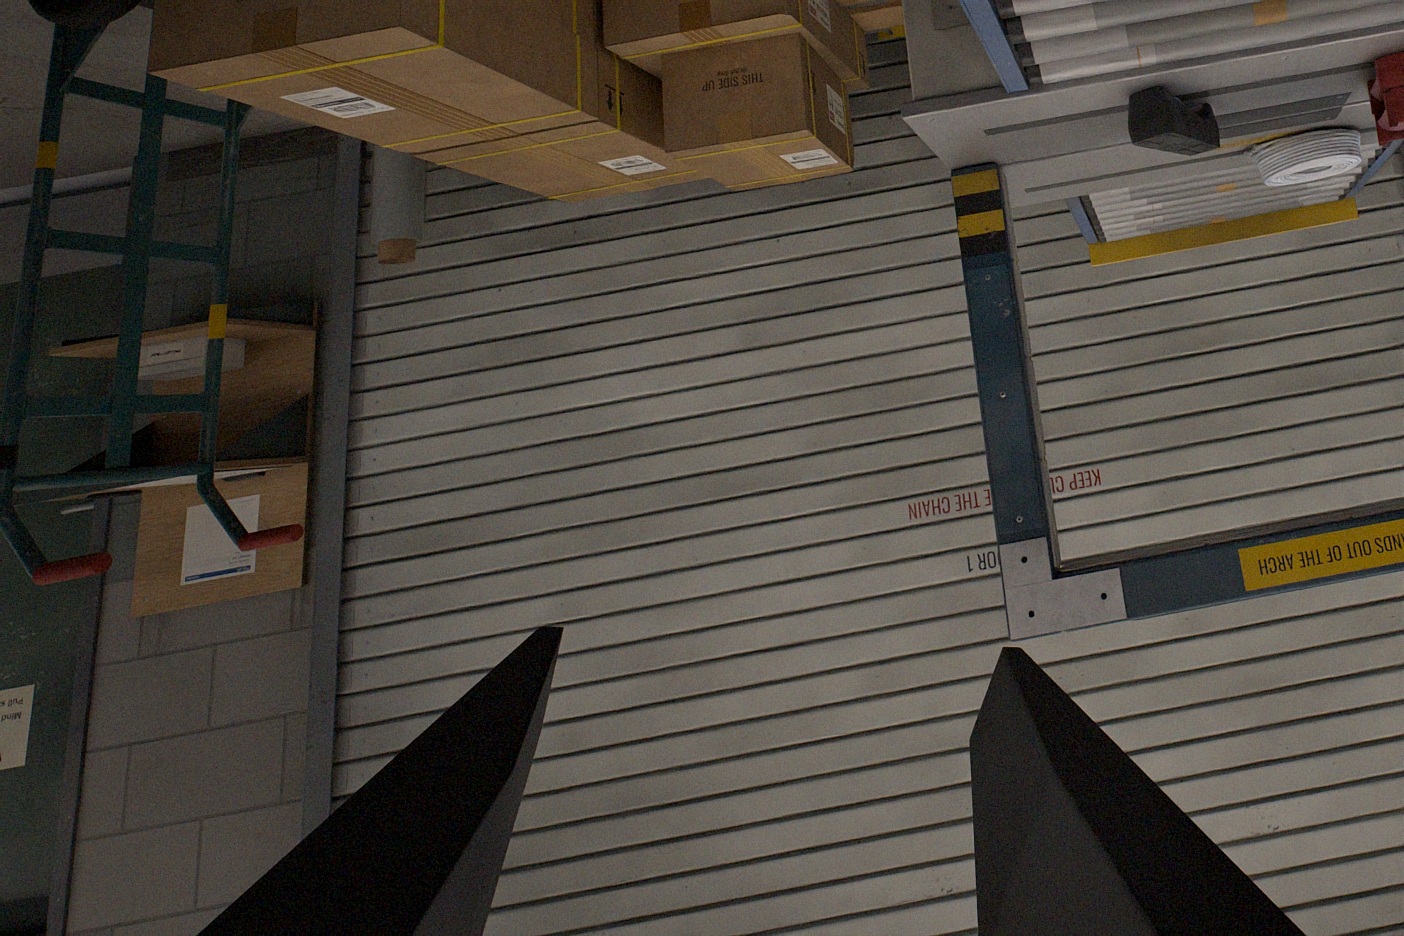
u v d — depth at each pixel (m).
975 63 1.285
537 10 2.139
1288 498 2.770
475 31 1.907
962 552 2.755
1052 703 0.078
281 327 2.912
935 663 2.680
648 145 2.511
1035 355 2.905
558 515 2.813
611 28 2.353
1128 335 2.909
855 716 2.650
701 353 2.926
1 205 3.353
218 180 3.193
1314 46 1.270
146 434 2.938
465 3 1.892
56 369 3.194
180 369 2.801
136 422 2.988
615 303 2.975
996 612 2.710
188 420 2.965
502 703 0.065
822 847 2.576
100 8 1.915
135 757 2.736
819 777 2.618
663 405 2.889
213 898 2.637
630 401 2.895
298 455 2.905
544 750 2.648
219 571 2.844
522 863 2.577
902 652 2.689
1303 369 2.864
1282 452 2.803
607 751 2.643
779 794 2.604
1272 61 1.298
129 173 3.324
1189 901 0.060
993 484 1.400
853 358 2.921
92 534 2.890
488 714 0.063
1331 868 2.523
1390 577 2.707
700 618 2.727
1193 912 0.059
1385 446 2.800
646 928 2.529
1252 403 2.853
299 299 3.077
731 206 3.048
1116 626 2.692
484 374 2.927
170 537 2.874
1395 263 2.942
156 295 3.094
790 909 2.533
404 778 0.057
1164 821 0.067
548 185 2.679
